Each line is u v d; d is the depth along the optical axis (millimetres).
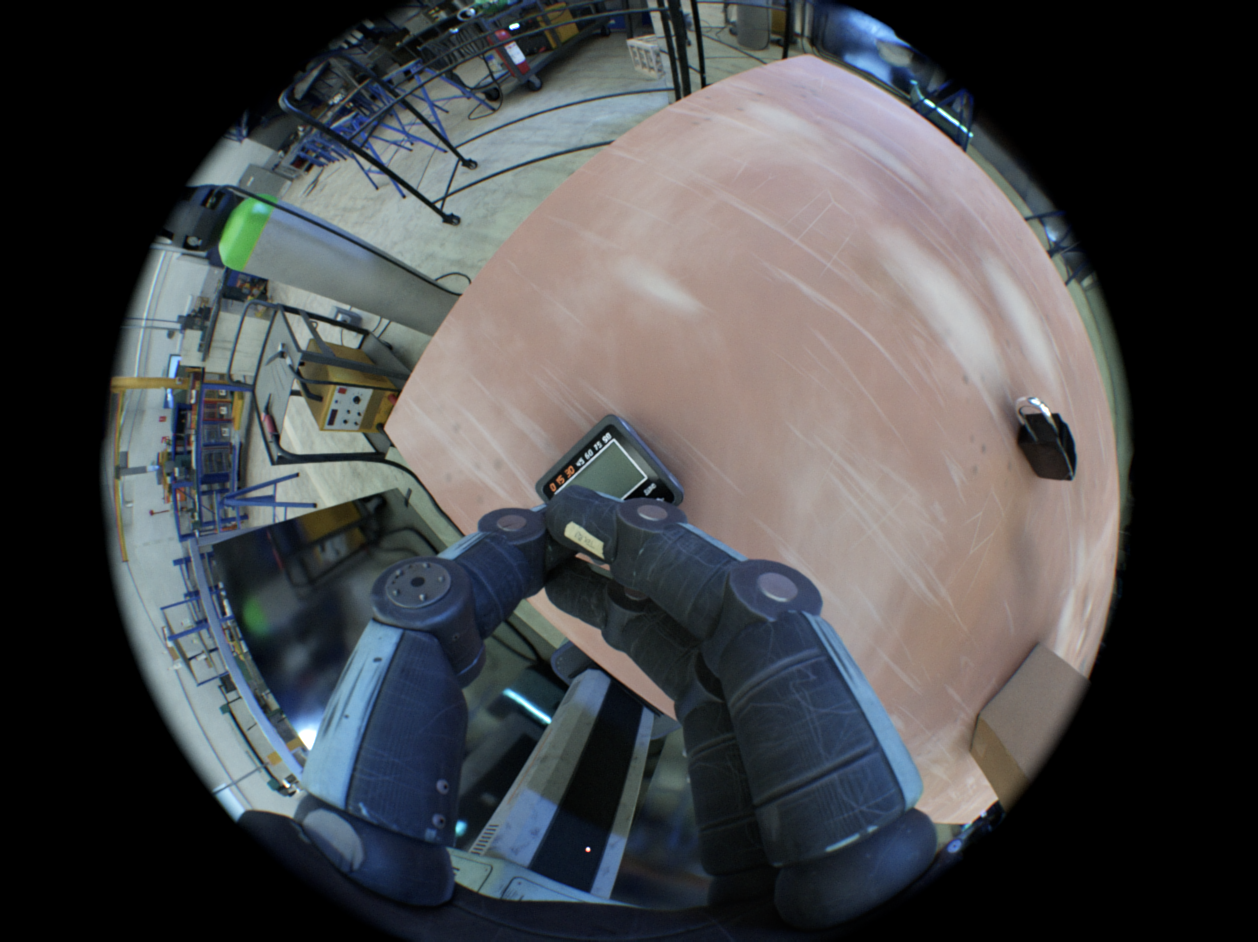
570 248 172
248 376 2082
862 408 141
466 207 1130
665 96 853
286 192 2587
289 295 1689
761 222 144
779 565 68
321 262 489
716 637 62
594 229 167
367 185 1375
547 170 1026
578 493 98
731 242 150
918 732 128
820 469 150
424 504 1249
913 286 122
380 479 1317
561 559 110
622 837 352
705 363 160
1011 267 77
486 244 1110
